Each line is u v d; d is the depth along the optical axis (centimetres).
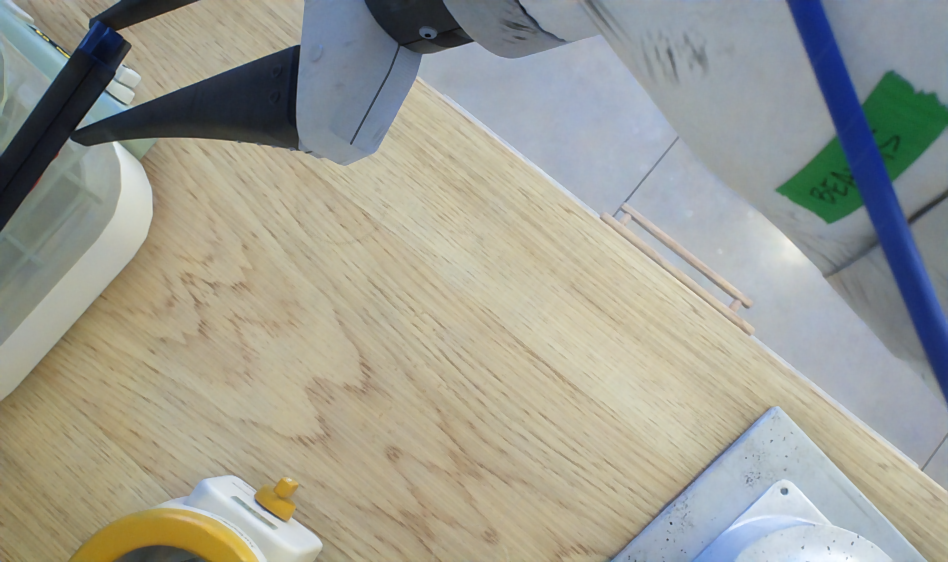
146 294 70.6
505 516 67.6
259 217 71.5
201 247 71.2
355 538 67.4
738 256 157.3
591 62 163.5
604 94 162.4
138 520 54.5
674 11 16.5
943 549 66.9
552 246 71.0
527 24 27.6
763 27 15.3
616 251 70.9
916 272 13.9
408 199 71.7
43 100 38.6
